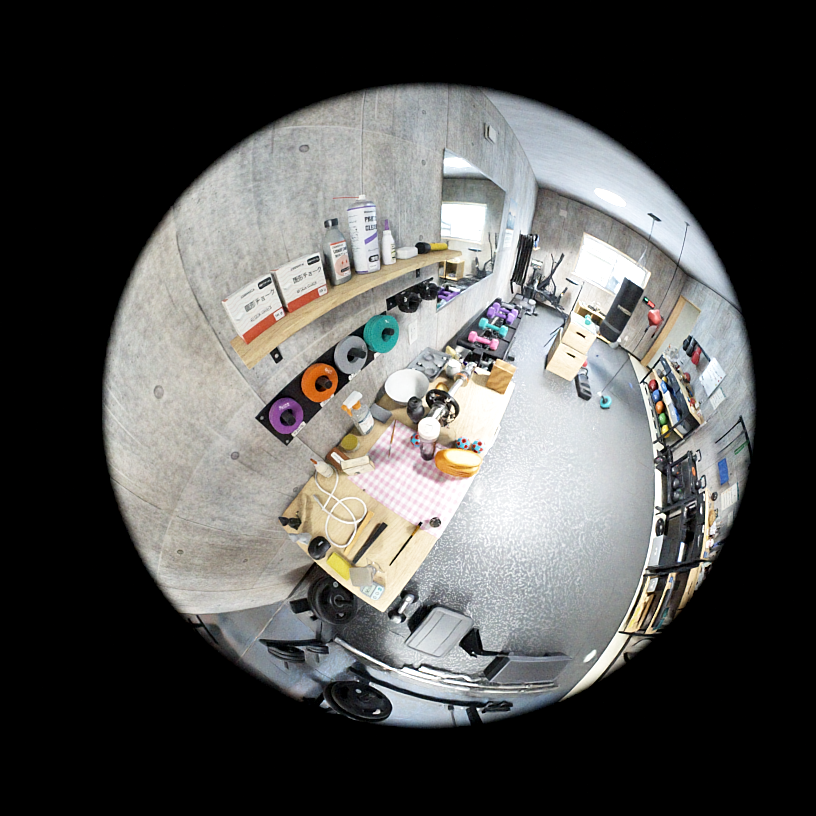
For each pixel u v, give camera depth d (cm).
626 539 95.0
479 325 127.7
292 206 19.3
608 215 124.7
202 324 17.8
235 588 29.6
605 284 241.6
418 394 94.2
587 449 159.8
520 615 76.0
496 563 106.6
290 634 48.8
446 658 54.7
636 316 227.4
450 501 65.5
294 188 15.8
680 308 122.6
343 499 63.2
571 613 65.1
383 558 52.3
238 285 21.4
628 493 124.3
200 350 19.5
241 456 37.0
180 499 16.7
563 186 114.4
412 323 87.3
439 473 71.9
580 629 48.9
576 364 196.6
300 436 57.3
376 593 42.5
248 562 40.6
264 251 21.9
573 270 262.9
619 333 176.7
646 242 104.6
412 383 96.9
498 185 73.5
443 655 50.7
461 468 62.9
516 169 75.6
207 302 16.8
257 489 44.6
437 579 100.9
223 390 27.9
